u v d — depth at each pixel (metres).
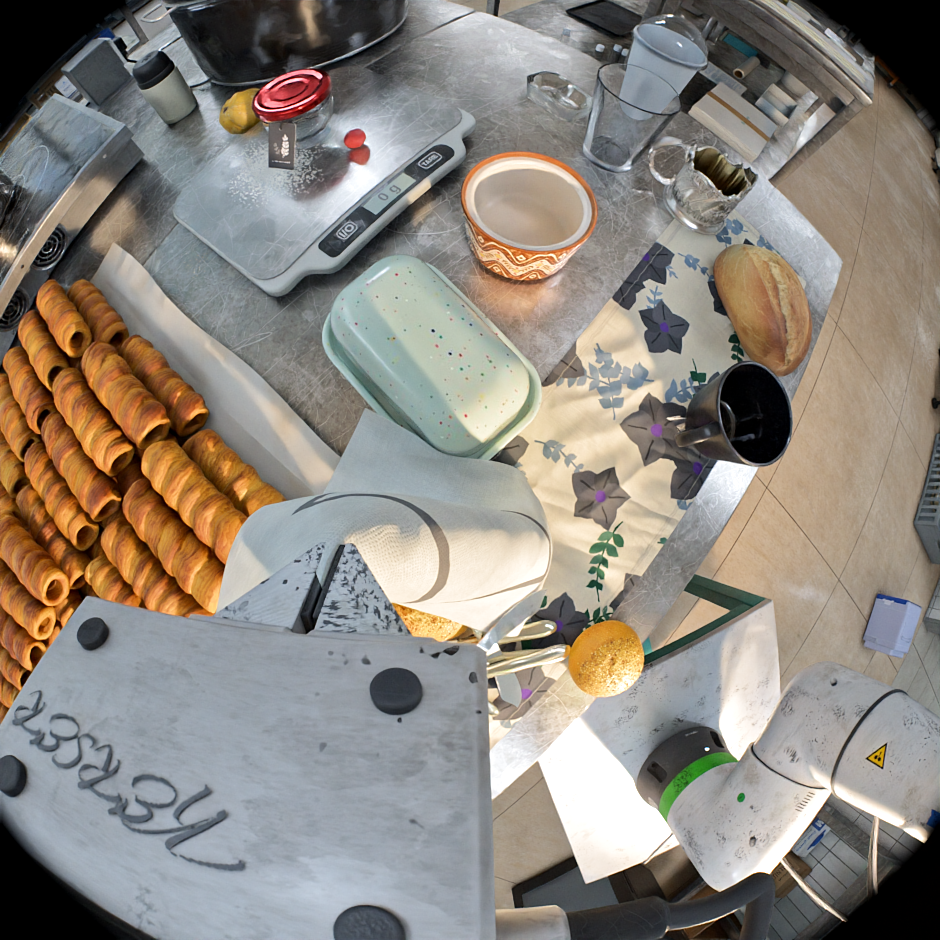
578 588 0.372
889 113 1.520
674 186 0.368
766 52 0.636
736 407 0.362
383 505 0.147
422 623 0.330
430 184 0.360
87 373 0.278
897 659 1.291
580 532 0.374
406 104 0.353
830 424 1.293
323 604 0.086
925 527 1.230
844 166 1.383
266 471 0.363
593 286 0.383
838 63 0.446
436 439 0.311
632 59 0.300
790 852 1.028
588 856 0.484
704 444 0.339
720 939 0.806
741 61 1.156
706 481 0.382
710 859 0.285
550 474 0.374
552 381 0.377
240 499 0.321
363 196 0.348
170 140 0.369
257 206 0.343
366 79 0.353
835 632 1.270
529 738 0.367
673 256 0.388
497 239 0.315
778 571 1.261
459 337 0.298
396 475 0.353
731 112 1.061
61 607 0.272
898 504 1.308
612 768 0.491
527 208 0.374
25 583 0.224
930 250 1.418
